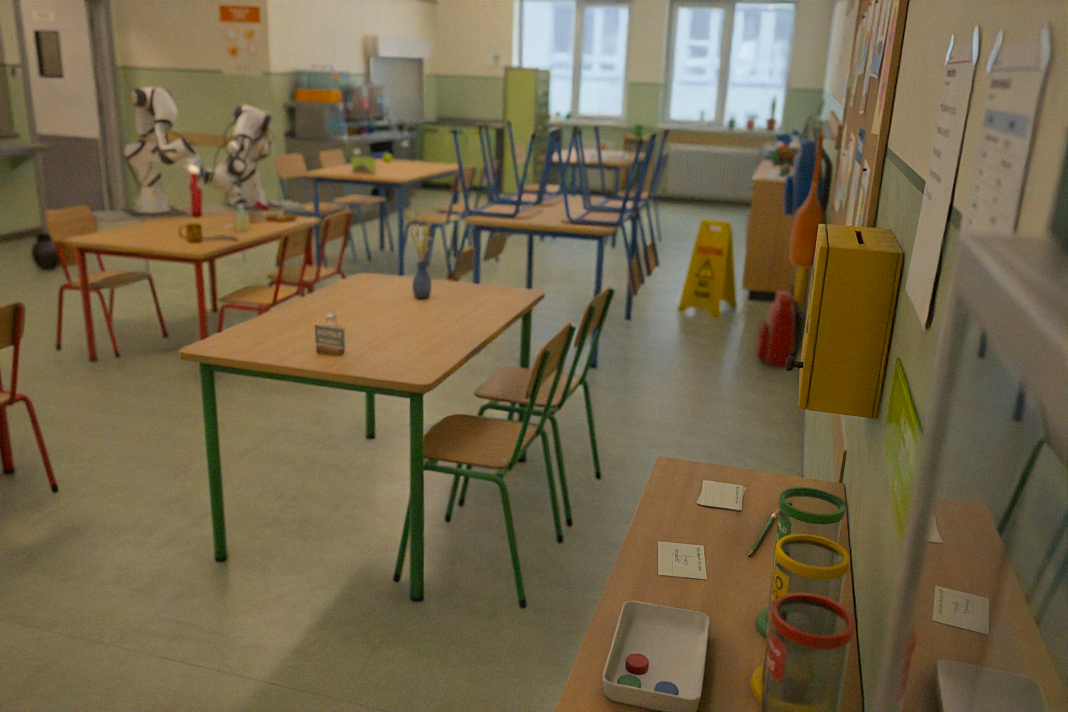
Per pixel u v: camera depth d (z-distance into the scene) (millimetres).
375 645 2516
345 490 3418
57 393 4283
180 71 8488
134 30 8504
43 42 8821
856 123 2716
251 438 3855
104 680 2338
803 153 4505
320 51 9011
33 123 7724
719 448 3928
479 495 3417
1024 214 641
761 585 1383
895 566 1019
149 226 4972
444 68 11796
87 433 3846
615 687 1102
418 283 3337
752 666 1192
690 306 6132
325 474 3544
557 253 7963
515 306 3306
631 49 11065
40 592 2708
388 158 7437
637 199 5200
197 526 3118
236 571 2854
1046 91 623
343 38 9419
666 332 5656
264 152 5568
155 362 4763
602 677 1160
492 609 2702
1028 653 478
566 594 2793
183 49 8415
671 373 4887
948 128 1010
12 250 7287
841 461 1817
